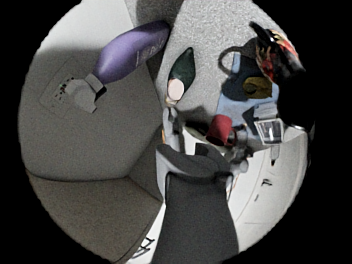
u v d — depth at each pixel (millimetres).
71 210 89
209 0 54
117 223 163
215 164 87
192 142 621
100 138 274
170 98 368
